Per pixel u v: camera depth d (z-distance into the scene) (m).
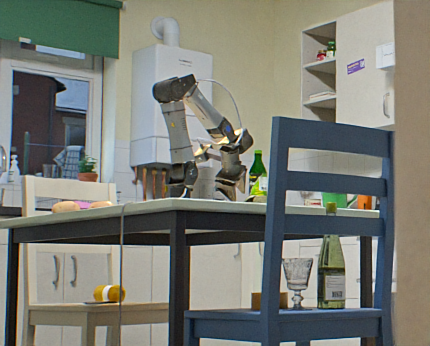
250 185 3.075
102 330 4.764
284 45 6.374
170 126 2.870
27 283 3.446
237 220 2.535
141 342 4.917
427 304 0.857
